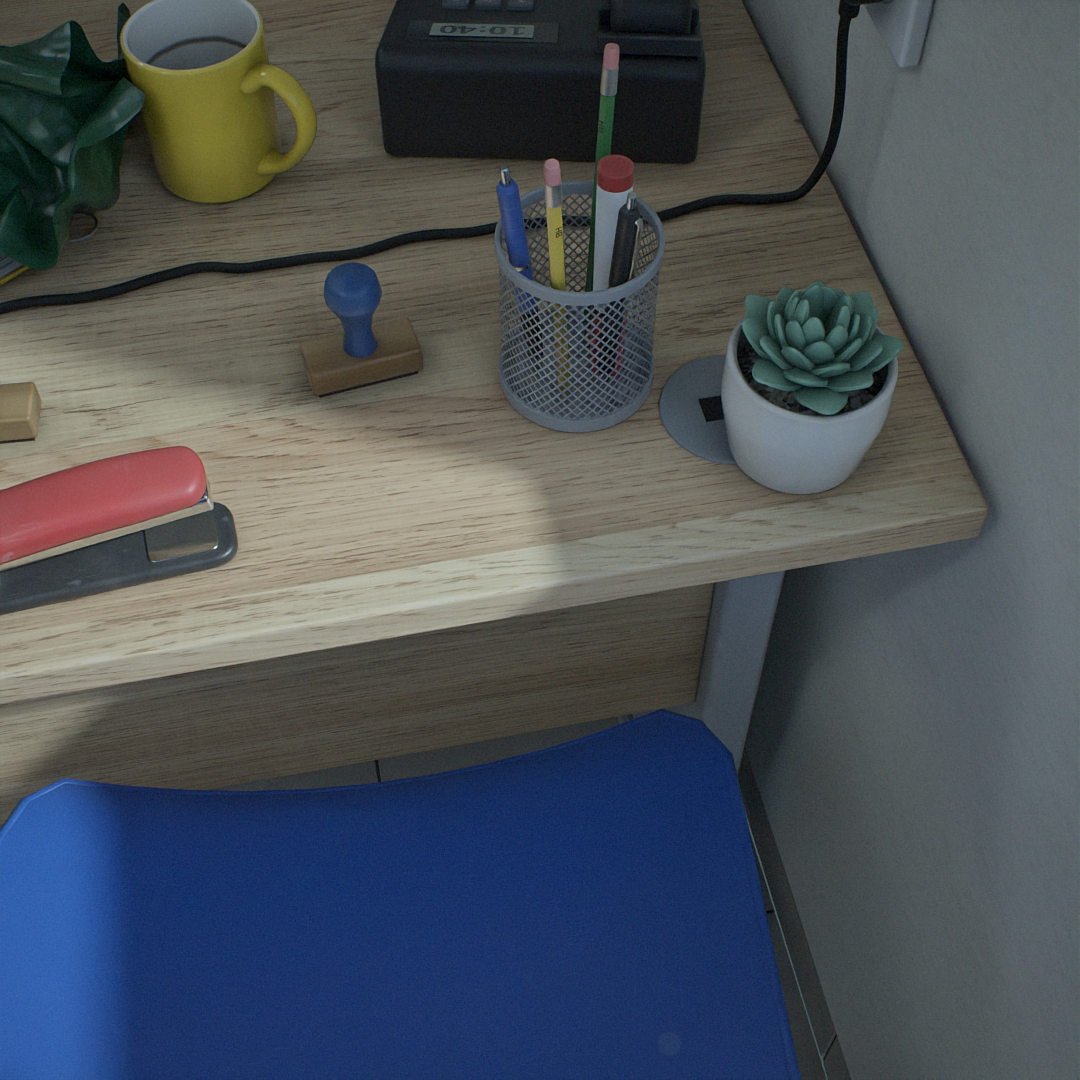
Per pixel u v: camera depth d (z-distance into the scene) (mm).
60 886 877
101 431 751
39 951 851
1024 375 687
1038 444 685
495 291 811
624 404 747
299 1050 842
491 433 751
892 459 742
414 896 896
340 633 693
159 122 807
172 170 836
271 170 842
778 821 1298
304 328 794
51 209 827
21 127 795
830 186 865
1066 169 616
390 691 1017
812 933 1244
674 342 789
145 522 672
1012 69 647
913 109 761
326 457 741
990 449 738
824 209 853
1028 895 781
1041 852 756
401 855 912
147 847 904
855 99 838
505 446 746
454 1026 852
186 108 792
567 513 721
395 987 865
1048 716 722
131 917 874
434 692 1031
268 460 740
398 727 1060
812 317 660
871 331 689
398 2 888
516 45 826
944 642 842
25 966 845
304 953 874
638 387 766
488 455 742
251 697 987
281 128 895
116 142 814
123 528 671
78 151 777
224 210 850
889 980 1050
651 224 708
